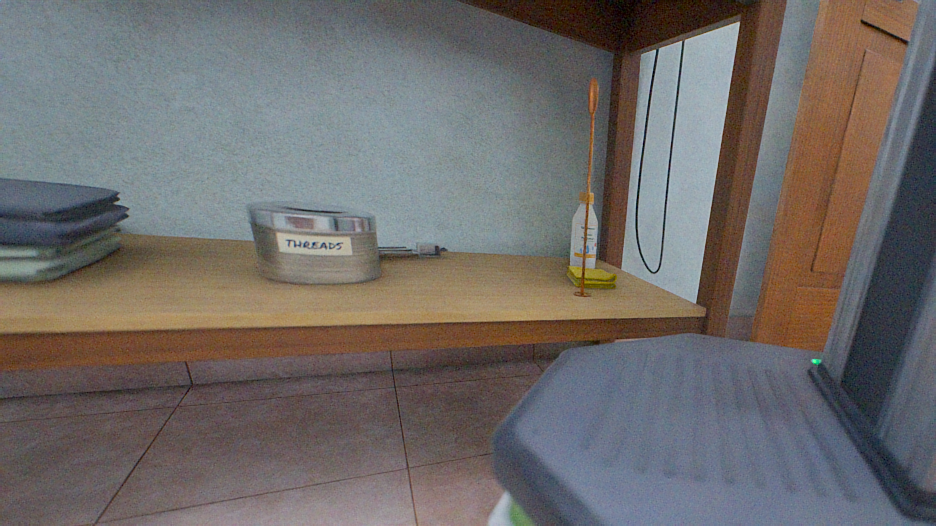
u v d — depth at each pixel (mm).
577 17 863
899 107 435
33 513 507
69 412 682
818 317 1387
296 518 554
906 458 331
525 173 975
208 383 816
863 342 434
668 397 435
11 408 672
